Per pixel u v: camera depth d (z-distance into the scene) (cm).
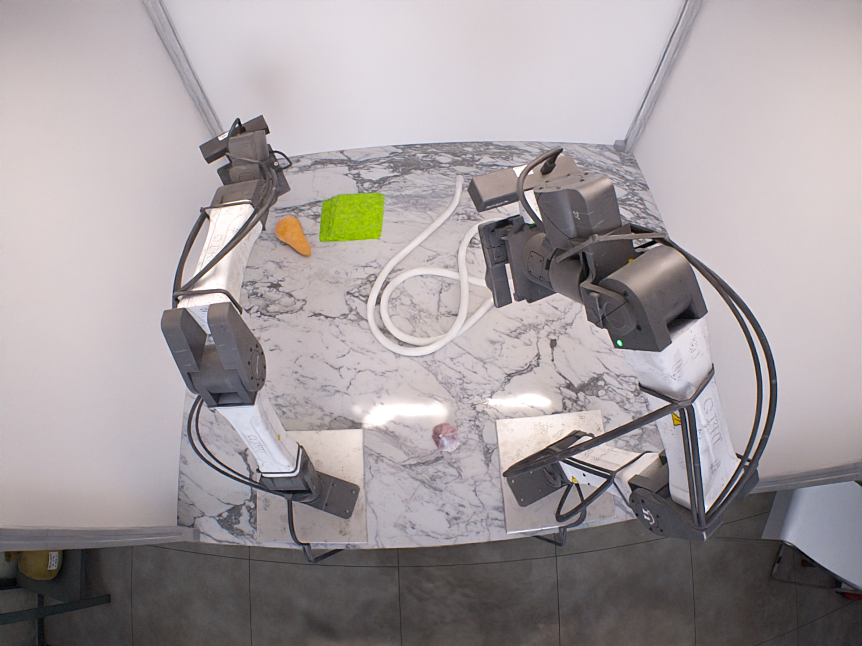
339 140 106.8
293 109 94.5
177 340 40.6
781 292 61.1
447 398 82.9
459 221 99.7
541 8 72.4
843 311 46.9
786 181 55.6
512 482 74.3
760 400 26.4
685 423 28.5
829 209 47.2
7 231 36.2
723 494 28.3
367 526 73.1
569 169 40.4
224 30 69.8
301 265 95.1
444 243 97.2
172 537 65.4
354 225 97.5
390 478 76.7
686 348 28.6
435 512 74.3
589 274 32.5
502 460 76.9
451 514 74.1
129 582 129.9
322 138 105.3
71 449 46.8
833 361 49.5
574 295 35.8
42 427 41.6
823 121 44.2
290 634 126.8
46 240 43.5
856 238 42.8
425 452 78.7
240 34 71.7
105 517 51.4
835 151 43.5
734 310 27.6
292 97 90.9
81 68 44.9
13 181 36.2
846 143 41.0
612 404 82.0
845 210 44.0
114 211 59.1
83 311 52.0
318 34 75.5
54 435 43.7
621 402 82.2
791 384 59.5
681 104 82.2
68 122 44.8
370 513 74.1
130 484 59.6
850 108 38.5
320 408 82.0
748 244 68.9
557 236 33.6
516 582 135.8
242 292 92.5
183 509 73.0
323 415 81.4
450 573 137.5
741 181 67.8
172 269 79.6
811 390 54.5
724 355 80.0
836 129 42.2
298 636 126.7
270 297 91.9
